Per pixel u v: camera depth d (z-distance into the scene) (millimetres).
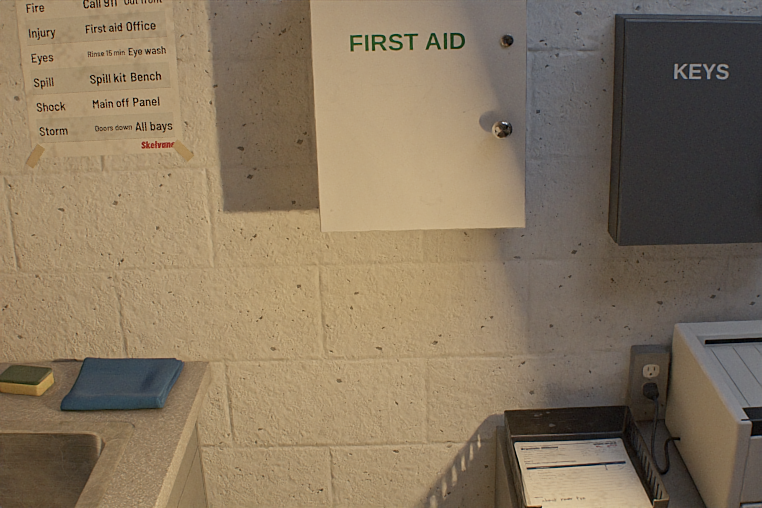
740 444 1546
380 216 1704
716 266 1899
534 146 1815
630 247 1885
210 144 1812
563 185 1841
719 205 1760
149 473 1554
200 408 1841
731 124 1707
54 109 1784
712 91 1686
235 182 1838
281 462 2049
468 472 2059
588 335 1949
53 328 1942
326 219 1705
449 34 1595
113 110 1787
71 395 1768
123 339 1950
